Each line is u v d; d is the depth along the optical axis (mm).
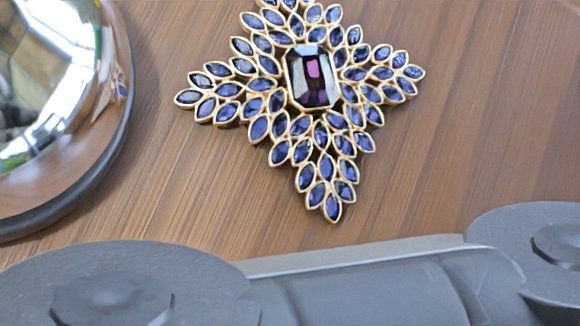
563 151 282
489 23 289
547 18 295
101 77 216
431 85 278
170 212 247
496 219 90
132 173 248
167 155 252
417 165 269
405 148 269
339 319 73
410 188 266
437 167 270
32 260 79
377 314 74
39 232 237
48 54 205
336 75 259
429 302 75
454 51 283
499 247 84
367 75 264
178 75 259
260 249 250
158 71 258
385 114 271
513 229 88
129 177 247
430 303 75
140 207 246
